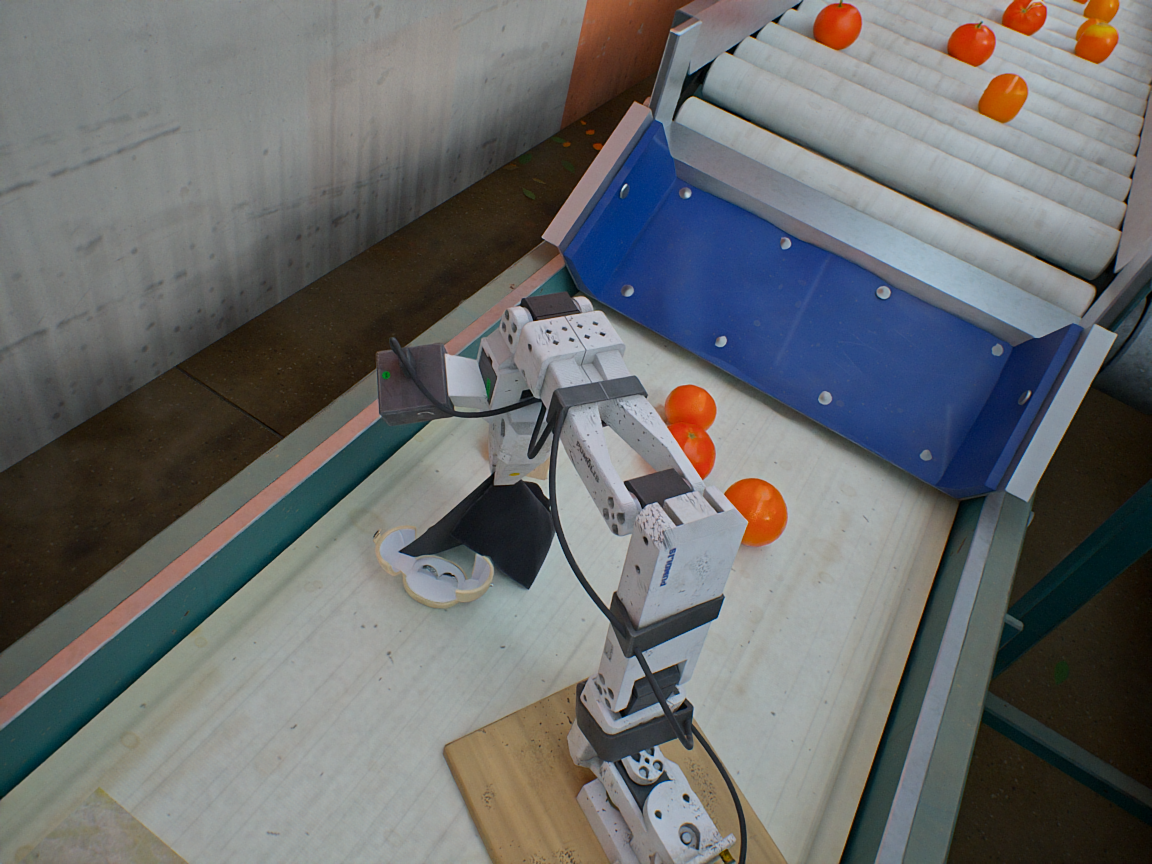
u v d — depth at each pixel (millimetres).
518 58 2640
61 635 513
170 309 1895
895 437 828
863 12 1220
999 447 758
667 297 892
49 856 484
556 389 451
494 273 2499
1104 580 1190
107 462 1786
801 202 906
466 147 2644
